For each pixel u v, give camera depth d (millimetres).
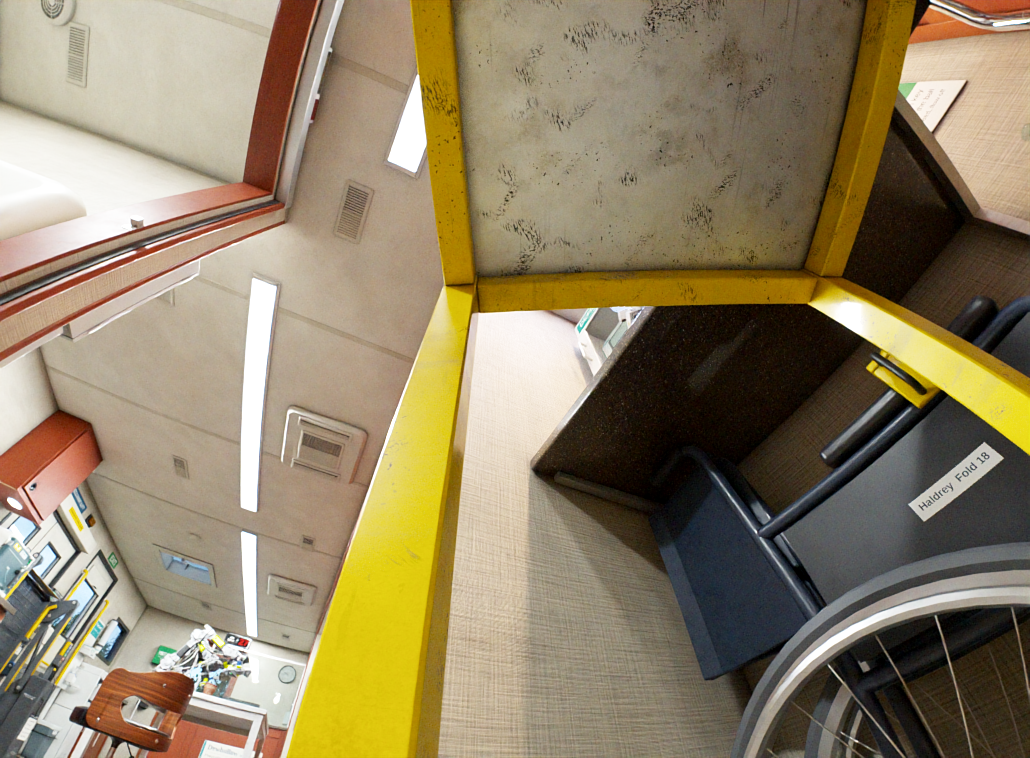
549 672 442
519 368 1096
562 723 394
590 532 688
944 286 468
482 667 414
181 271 1064
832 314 307
